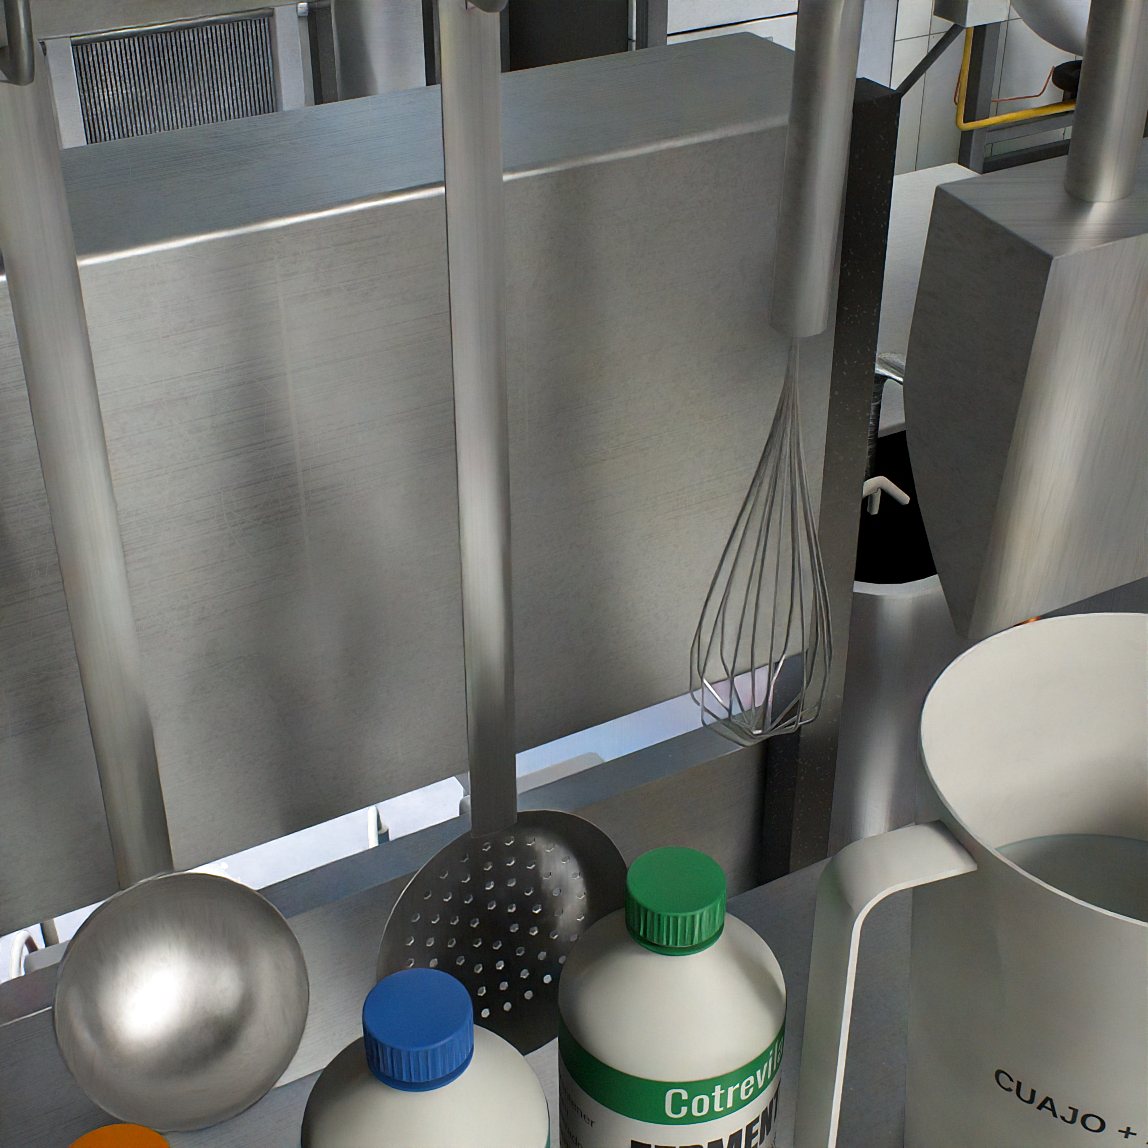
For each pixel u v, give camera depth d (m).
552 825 0.791
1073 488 0.800
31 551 0.724
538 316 0.795
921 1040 0.735
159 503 0.743
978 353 0.761
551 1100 0.857
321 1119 0.636
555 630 0.893
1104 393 0.772
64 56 2.677
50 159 0.527
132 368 0.707
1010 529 0.802
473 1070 0.632
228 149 0.776
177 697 0.795
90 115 2.770
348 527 0.798
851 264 0.875
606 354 0.825
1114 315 0.745
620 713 0.946
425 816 2.405
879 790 1.185
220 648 0.794
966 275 0.754
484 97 0.589
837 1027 0.660
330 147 0.778
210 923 0.734
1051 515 0.803
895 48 4.148
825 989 0.660
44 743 0.771
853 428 0.931
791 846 1.078
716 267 0.833
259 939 0.732
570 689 0.918
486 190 0.607
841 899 0.634
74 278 0.550
